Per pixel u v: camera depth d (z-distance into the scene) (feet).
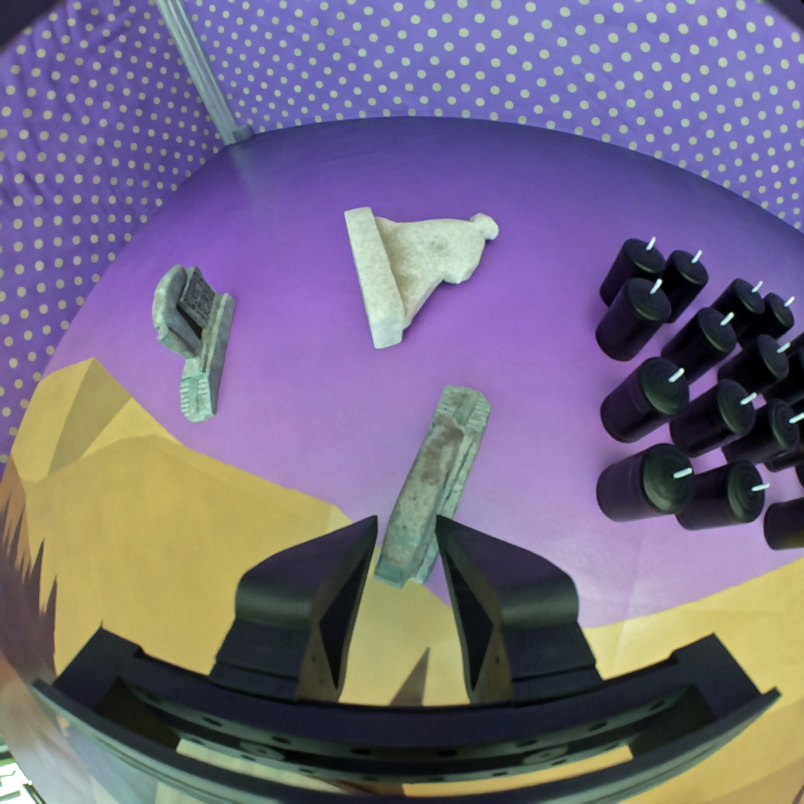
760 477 0.335
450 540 0.352
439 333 0.710
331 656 0.262
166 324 0.590
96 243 1.047
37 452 0.781
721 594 0.393
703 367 0.498
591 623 0.441
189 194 1.279
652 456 0.391
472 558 0.268
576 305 0.695
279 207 1.028
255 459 0.651
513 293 0.729
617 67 0.696
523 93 0.992
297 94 1.238
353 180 1.031
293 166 1.170
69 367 0.916
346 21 0.825
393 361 0.697
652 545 0.472
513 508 0.548
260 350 0.762
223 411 0.709
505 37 0.768
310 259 0.870
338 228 0.913
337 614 0.302
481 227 0.737
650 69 0.628
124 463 0.697
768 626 0.321
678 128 0.789
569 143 1.038
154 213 1.289
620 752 0.309
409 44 0.905
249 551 0.576
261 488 0.625
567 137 1.065
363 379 0.690
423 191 0.943
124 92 0.776
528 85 0.946
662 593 0.431
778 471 0.435
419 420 0.637
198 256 0.993
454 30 0.798
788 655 0.265
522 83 0.948
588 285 0.715
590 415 0.591
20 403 0.857
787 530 0.342
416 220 0.880
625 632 0.419
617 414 0.520
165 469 0.672
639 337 0.534
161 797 0.297
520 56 0.830
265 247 0.933
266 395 0.708
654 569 0.453
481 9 0.676
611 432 0.558
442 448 0.380
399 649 0.475
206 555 0.580
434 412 0.592
